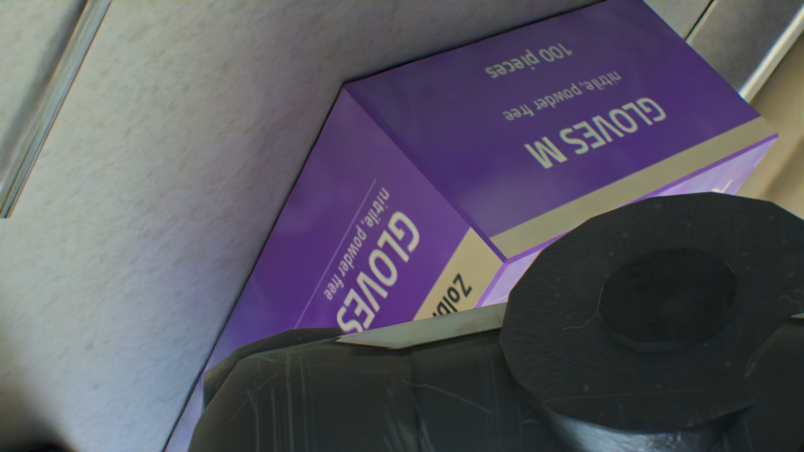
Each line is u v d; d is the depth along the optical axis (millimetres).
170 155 383
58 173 356
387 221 417
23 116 330
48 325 407
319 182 432
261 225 447
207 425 100
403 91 421
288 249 450
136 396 479
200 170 399
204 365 496
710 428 86
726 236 96
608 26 477
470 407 93
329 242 436
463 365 95
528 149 424
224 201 421
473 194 404
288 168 431
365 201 421
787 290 91
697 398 87
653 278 94
